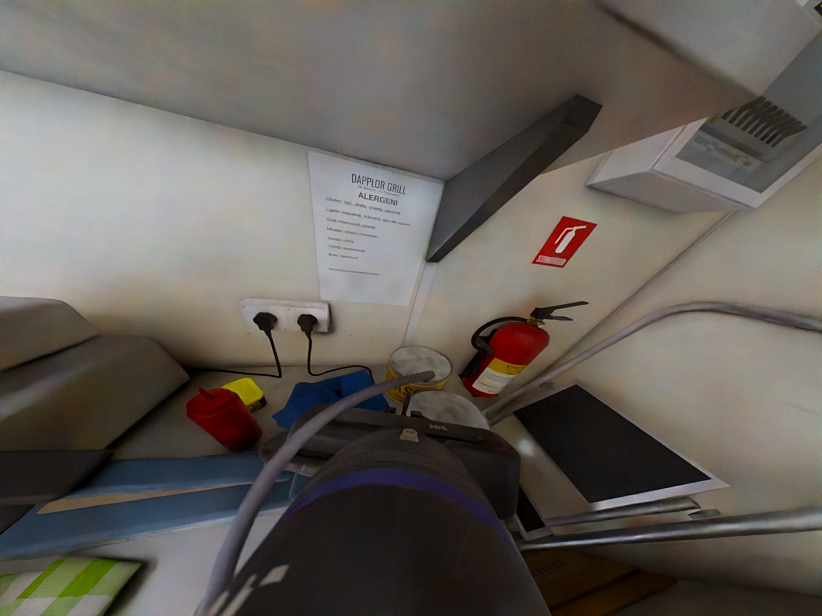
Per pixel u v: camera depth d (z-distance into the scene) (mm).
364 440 105
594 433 510
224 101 179
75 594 180
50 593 180
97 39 130
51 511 196
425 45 102
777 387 371
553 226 384
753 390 394
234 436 291
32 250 280
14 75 187
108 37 127
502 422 1051
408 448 88
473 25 89
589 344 677
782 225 375
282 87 149
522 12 82
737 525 321
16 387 220
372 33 100
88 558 202
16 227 261
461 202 249
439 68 113
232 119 210
